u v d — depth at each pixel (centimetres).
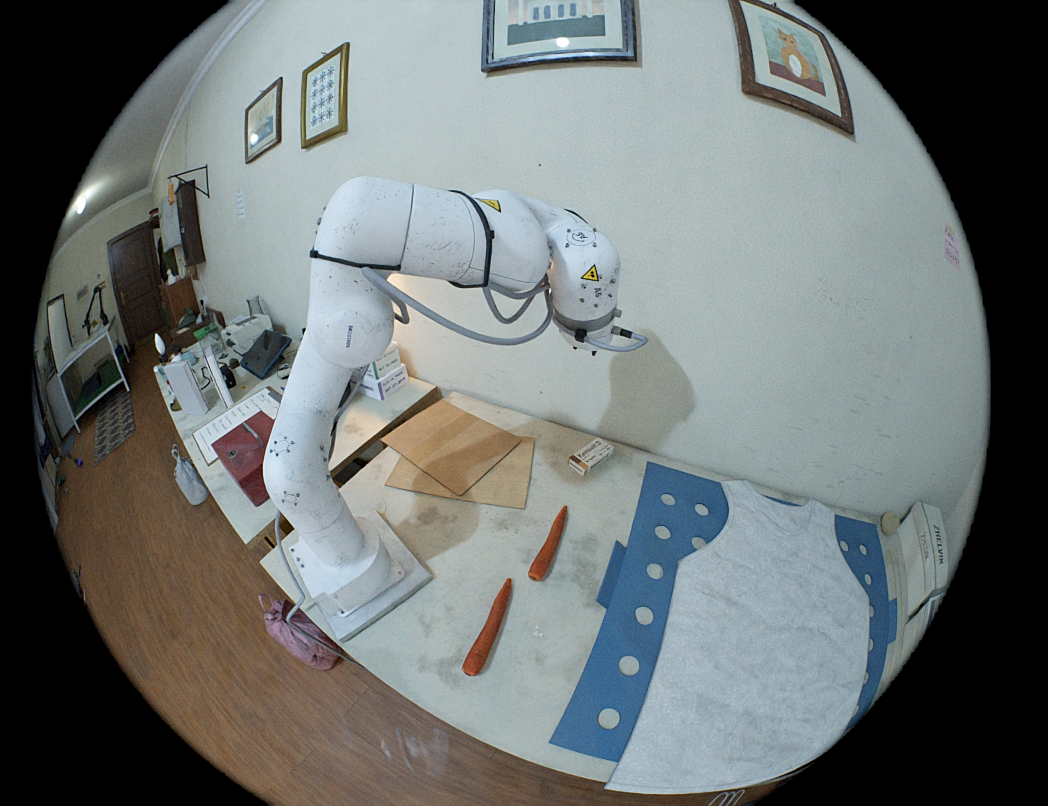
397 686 31.4
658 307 57.4
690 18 24.4
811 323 43.2
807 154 29.6
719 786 11.6
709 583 43.0
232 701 50.0
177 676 42.9
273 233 103.8
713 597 40.7
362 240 20.6
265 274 121.3
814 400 48.5
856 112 16.9
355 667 80.3
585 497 61.8
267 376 99.9
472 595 44.7
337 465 67.1
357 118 63.0
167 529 105.1
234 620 81.3
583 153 49.0
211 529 115.1
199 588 86.6
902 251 25.0
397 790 41.8
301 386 36.5
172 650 52.9
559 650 37.2
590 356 69.6
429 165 63.1
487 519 57.3
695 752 19.5
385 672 32.9
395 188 20.7
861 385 41.1
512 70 44.4
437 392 99.9
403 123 59.5
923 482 33.9
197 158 114.7
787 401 51.9
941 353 24.3
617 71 37.6
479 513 58.5
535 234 25.8
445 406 86.5
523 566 49.3
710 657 32.3
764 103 28.8
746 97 29.9
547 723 28.0
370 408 85.6
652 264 54.0
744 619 36.1
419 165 64.0
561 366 74.4
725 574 43.9
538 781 49.7
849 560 38.6
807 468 54.7
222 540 111.9
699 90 33.4
